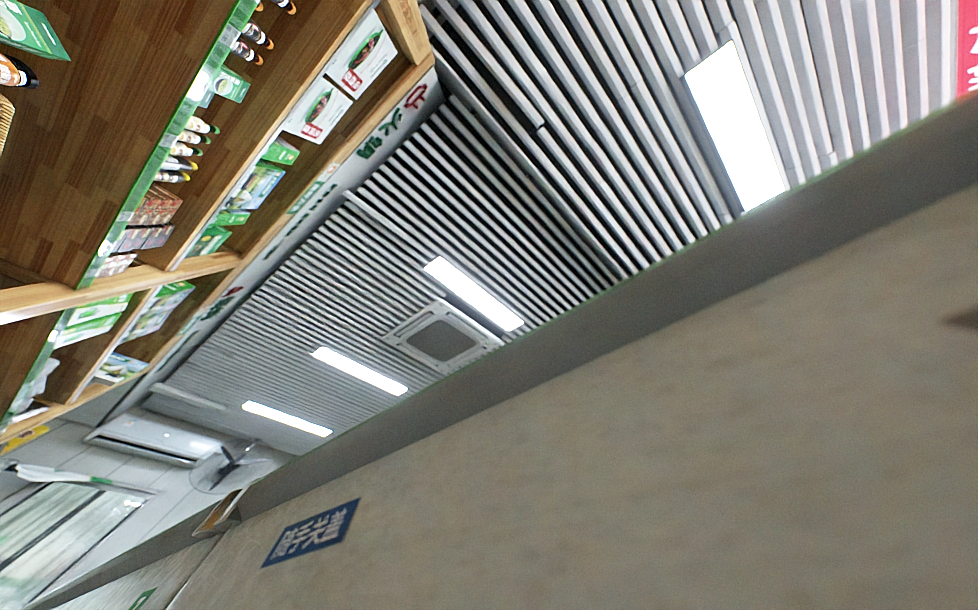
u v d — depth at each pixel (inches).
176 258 54.81
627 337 8.92
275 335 113.52
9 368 53.85
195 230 51.19
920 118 67.82
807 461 4.41
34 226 37.74
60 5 25.72
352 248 91.13
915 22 57.59
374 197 82.93
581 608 4.67
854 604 3.26
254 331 111.94
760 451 4.85
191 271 60.56
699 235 86.01
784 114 66.51
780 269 7.46
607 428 7.01
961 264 5.19
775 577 3.74
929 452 3.77
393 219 94.26
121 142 32.26
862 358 5.00
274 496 16.23
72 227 37.96
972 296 4.75
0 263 40.45
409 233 97.39
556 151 69.81
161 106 30.38
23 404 65.98
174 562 19.31
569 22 66.87
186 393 131.78
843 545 3.61
